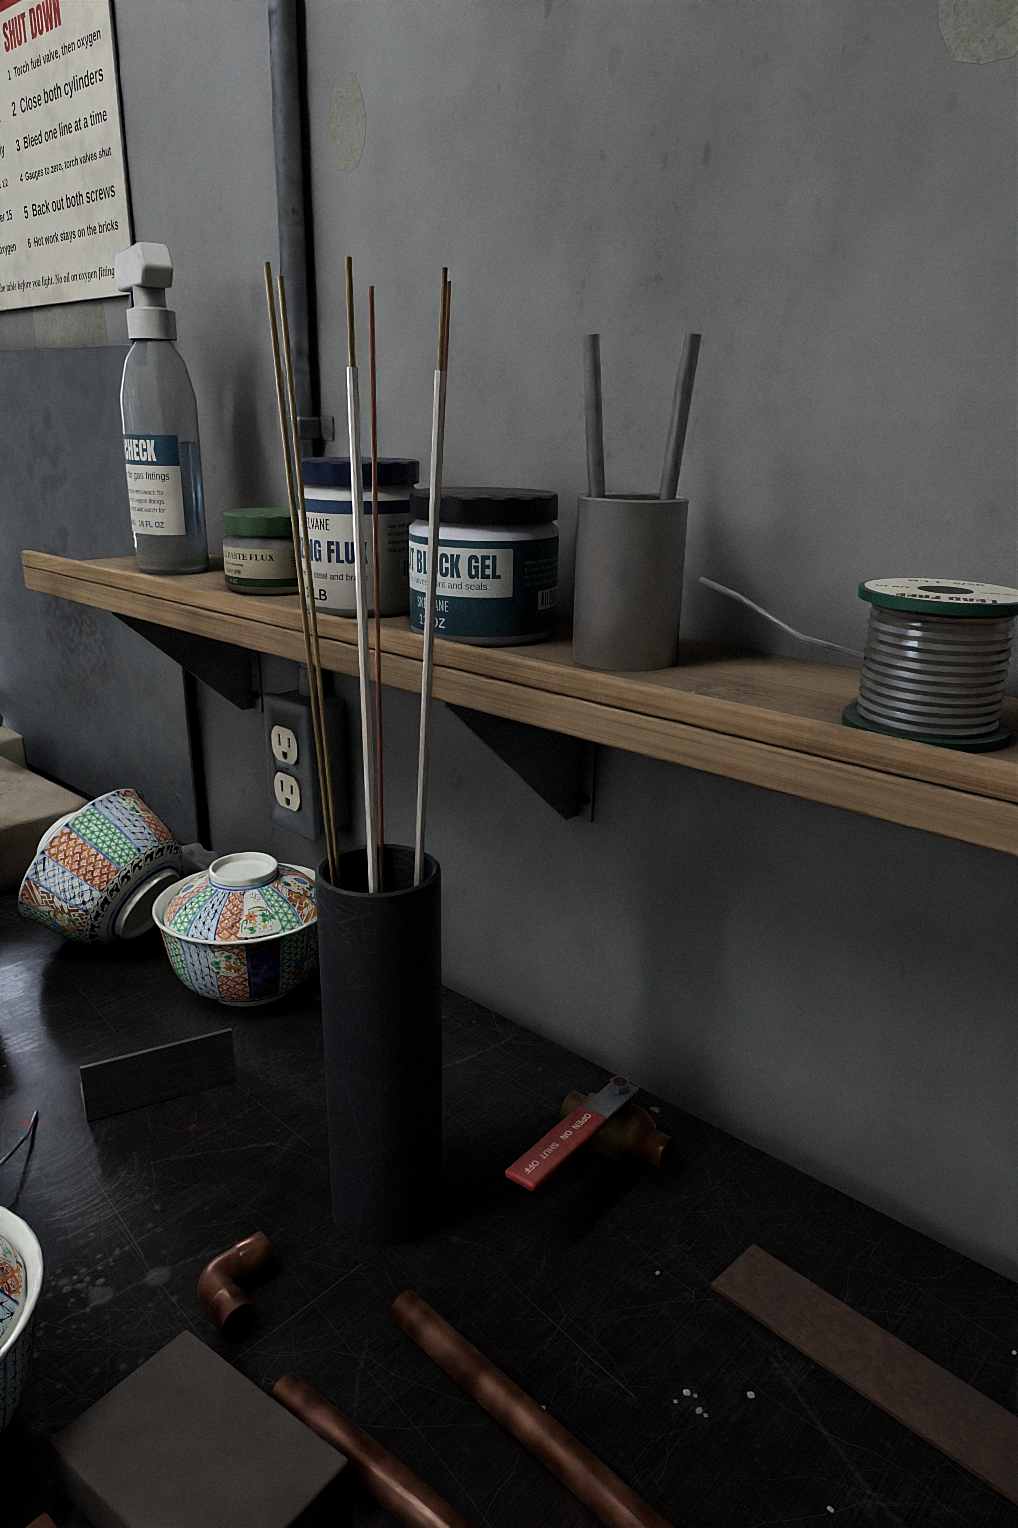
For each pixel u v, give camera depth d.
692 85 0.500
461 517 0.519
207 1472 0.385
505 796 0.705
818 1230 0.540
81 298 0.917
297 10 0.665
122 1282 0.499
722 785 0.583
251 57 0.705
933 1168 0.549
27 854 0.903
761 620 0.542
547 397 0.603
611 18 0.520
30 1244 0.432
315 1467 0.388
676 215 0.522
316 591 0.612
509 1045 0.694
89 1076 0.603
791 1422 0.435
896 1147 0.561
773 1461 0.419
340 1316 0.483
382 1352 0.465
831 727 0.369
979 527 0.459
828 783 0.374
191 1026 0.709
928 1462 0.419
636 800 0.628
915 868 0.516
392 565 0.606
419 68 0.610
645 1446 0.424
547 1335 0.475
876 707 0.398
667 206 0.524
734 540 0.542
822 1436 0.430
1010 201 0.421
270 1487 0.380
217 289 0.790
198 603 0.633
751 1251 0.521
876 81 0.445
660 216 0.528
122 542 0.948
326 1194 0.559
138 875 0.767
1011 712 0.437
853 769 0.366
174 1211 0.545
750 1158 0.592
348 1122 0.503
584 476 0.598
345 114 0.658
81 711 1.090
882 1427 0.434
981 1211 0.535
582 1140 0.539
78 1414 0.433
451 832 0.752
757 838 0.575
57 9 0.839
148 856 0.772
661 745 0.420
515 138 0.576
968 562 0.465
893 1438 0.429
